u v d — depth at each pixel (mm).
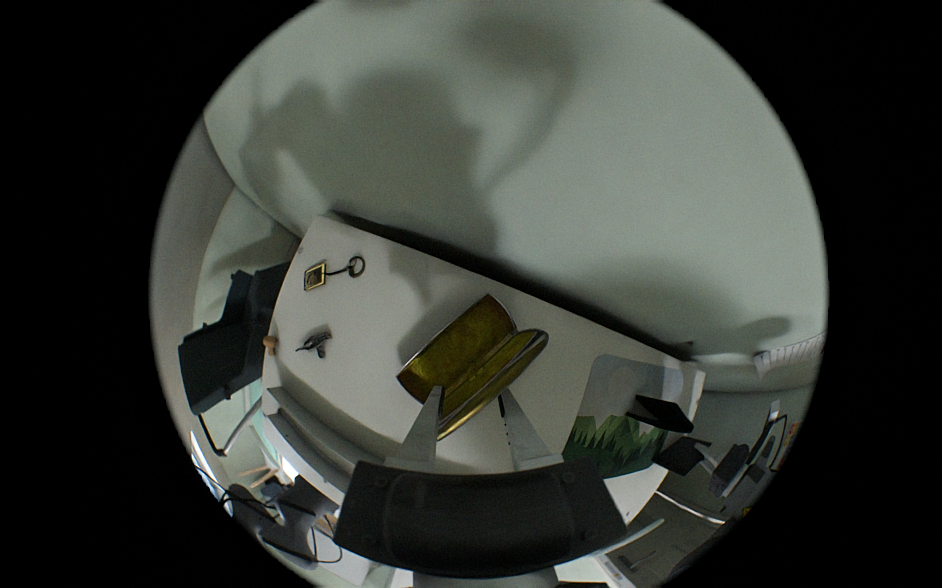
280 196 288
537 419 207
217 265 312
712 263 79
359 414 189
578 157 81
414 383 202
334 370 198
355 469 51
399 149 114
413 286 232
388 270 234
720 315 112
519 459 88
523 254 210
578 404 214
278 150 107
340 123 85
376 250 238
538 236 168
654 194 74
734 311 90
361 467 53
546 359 225
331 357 202
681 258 100
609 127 56
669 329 212
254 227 589
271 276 498
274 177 186
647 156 58
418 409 200
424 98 68
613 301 221
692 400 220
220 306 375
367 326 216
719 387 430
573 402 215
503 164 107
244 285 395
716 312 114
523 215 149
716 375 293
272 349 178
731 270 67
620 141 59
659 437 201
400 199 186
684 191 58
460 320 222
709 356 213
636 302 195
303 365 192
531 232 167
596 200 103
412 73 51
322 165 145
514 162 102
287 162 138
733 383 275
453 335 219
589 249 153
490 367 170
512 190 127
